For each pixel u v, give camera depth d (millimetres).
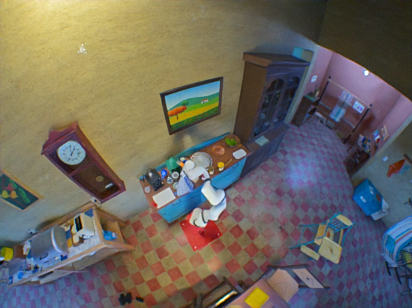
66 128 680
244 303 893
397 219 1209
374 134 2121
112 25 525
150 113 1183
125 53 716
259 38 1204
